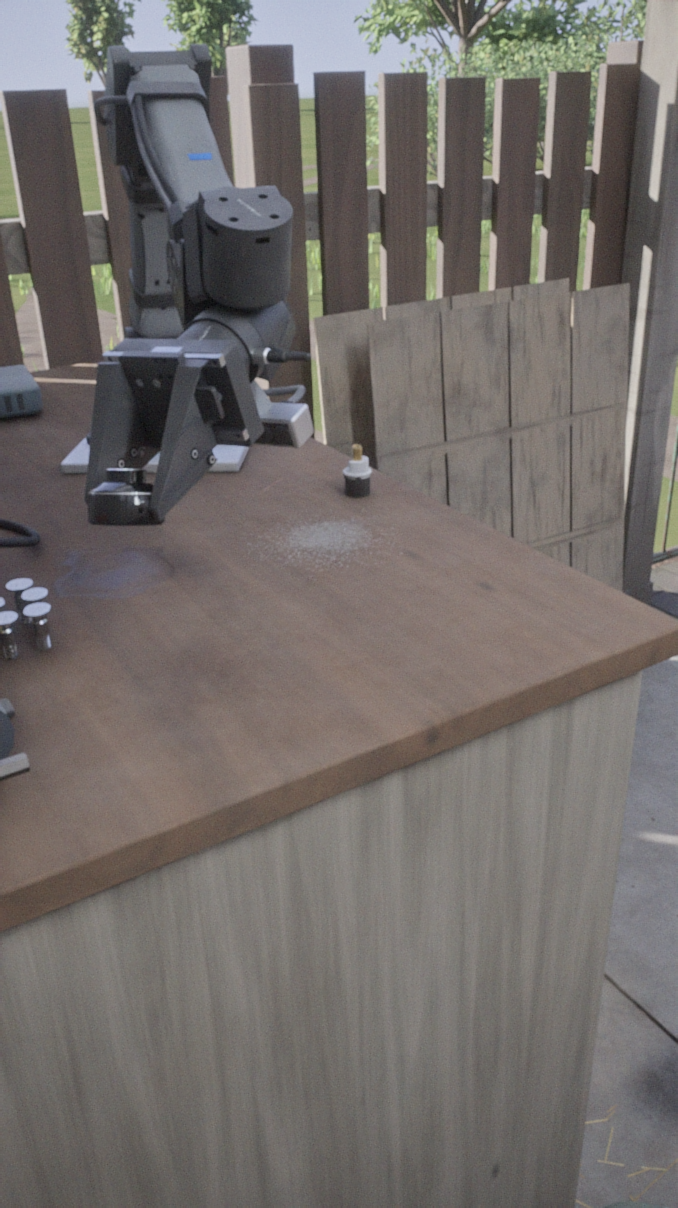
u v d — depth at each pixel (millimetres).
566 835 820
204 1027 680
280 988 706
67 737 669
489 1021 868
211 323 699
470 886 778
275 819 628
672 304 2177
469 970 821
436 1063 849
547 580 855
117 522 634
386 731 662
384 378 1783
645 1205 898
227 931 656
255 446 1210
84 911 587
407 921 753
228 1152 746
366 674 728
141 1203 716
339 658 750
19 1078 610
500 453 1960
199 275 703
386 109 1783
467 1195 968
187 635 790
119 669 747
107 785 620
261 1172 778
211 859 624
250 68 1691
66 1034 616
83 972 605
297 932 692
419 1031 817
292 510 1020
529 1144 995
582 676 734
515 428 1958
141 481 649
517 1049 911
